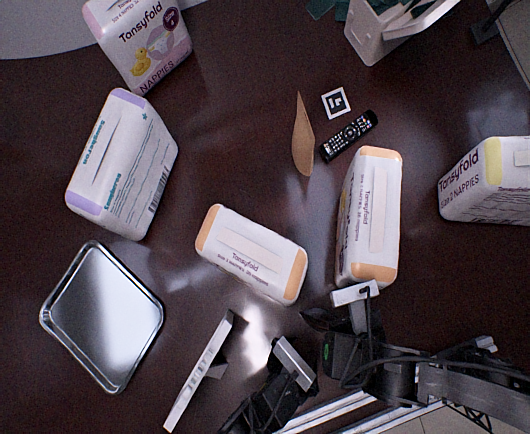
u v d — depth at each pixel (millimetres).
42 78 1068
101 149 716
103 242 934
